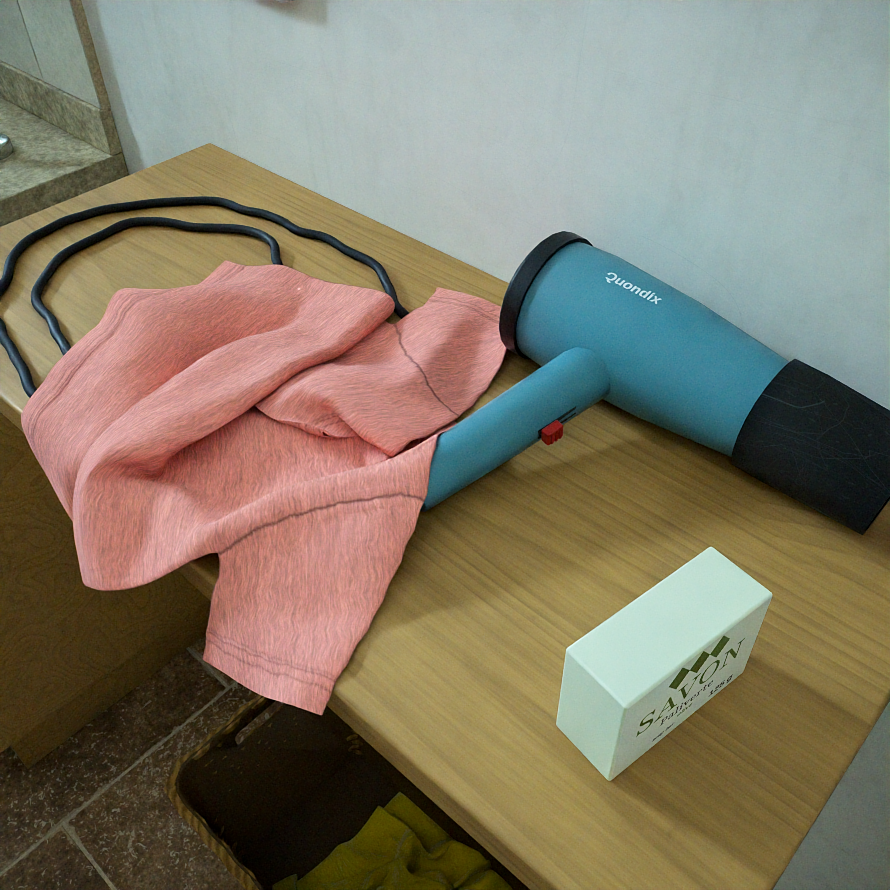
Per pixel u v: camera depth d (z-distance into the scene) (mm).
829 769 379
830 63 426
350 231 718
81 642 1298
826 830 741
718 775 377
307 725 1255
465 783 377
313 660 420
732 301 534
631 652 353
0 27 1005
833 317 494
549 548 471
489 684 411
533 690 409
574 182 570
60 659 1282
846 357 501
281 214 741
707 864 351
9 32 996
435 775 380
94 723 1422
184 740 1397
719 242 519
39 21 933
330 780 1339
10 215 921
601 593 448
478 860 1234
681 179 515
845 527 478
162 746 1390
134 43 849
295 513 461
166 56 823
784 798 370
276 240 710
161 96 866
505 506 493
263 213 731
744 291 524
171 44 807
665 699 359
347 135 702
